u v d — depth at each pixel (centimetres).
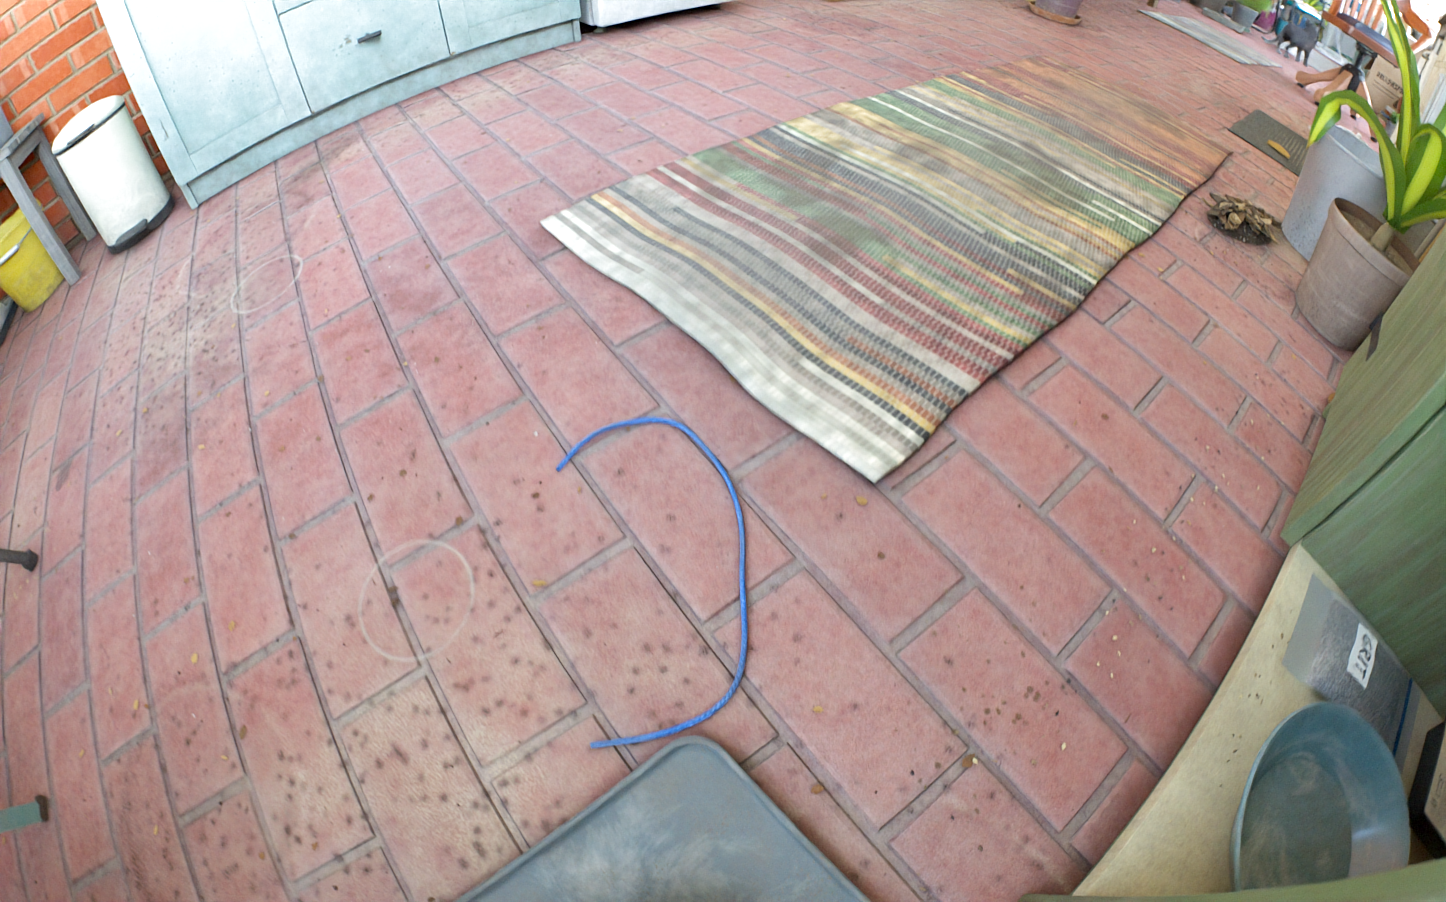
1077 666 46.8
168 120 79.8
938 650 48.1
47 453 58.9
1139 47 172.5
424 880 36.5
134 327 74.7
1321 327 74.2
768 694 46.2
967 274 75.0
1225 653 46.5
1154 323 72.6
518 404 62.9
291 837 36.8
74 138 65.9
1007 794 41.1
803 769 42.8
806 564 52.9
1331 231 66.4
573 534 54.0
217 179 98.8
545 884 36.9
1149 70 152.5
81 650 42.8
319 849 36.7
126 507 54.0
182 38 71.1
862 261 75.9
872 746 43.8
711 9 151.3
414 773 41.3
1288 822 28.8
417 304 72.6
